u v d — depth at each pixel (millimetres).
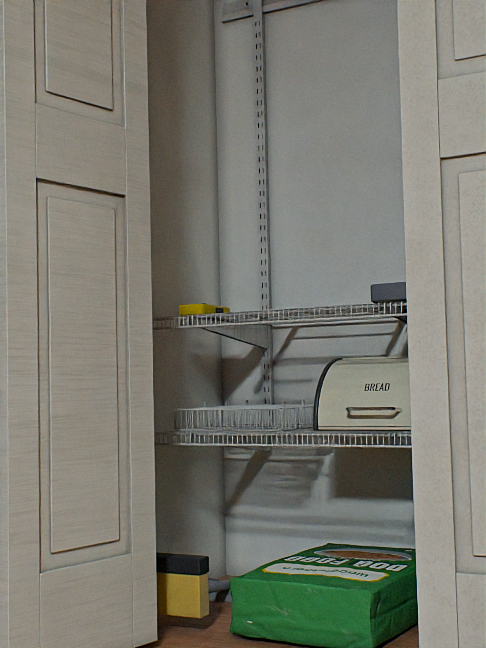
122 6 2017
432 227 1724
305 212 2667
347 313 2357
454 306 1707
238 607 2042
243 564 2708
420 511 1711
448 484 1690
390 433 2089
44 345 1810
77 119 1897
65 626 1801
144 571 1969
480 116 1693
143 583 1965
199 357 2662
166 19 2602
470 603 1663
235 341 2752
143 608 1961
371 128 2587
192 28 2721
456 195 1714
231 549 2728
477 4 1708
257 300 2725
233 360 2753
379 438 2537
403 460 2503
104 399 1914
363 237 2583
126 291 1981
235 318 2487
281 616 1993
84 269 1892
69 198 1879
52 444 1805
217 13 2829
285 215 2695
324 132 2651
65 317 1847
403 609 2054
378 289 2138
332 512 2590
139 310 2000
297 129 2690
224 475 2750
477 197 1692
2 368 1739
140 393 1989
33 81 1817
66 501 1823
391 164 2555
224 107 2804
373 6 2600
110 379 1929
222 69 2813
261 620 2013
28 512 1749
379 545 2524
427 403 1714
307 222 2663
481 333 1678
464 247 1698
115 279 1956
